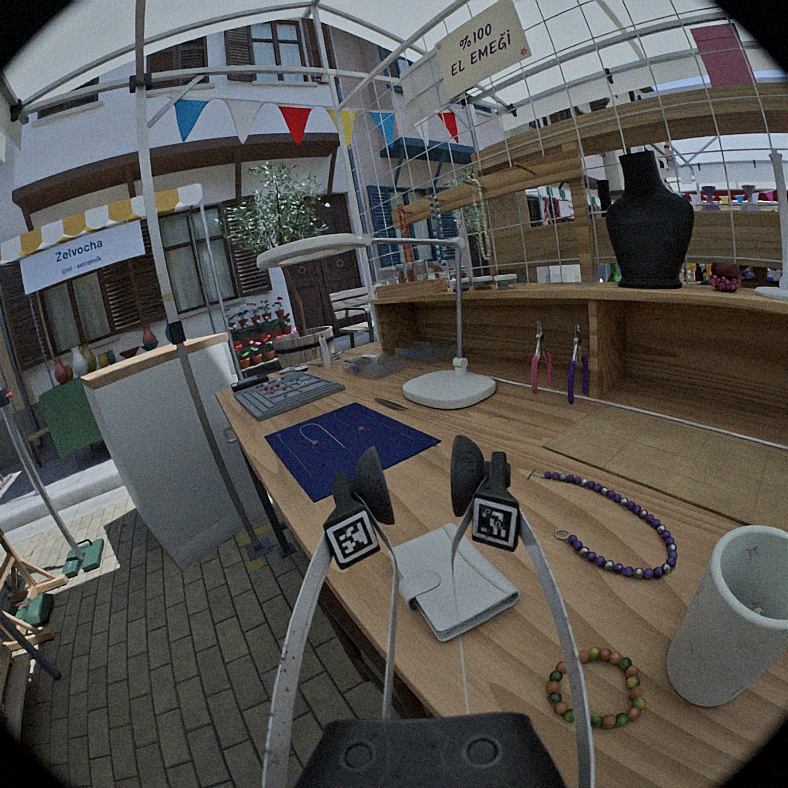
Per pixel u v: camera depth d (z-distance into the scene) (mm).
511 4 479
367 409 737
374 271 5201
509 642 219
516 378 764
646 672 157
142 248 2224
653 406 508
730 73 283
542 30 1038
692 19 499
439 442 548
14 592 998
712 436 376
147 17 590
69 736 474
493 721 52
